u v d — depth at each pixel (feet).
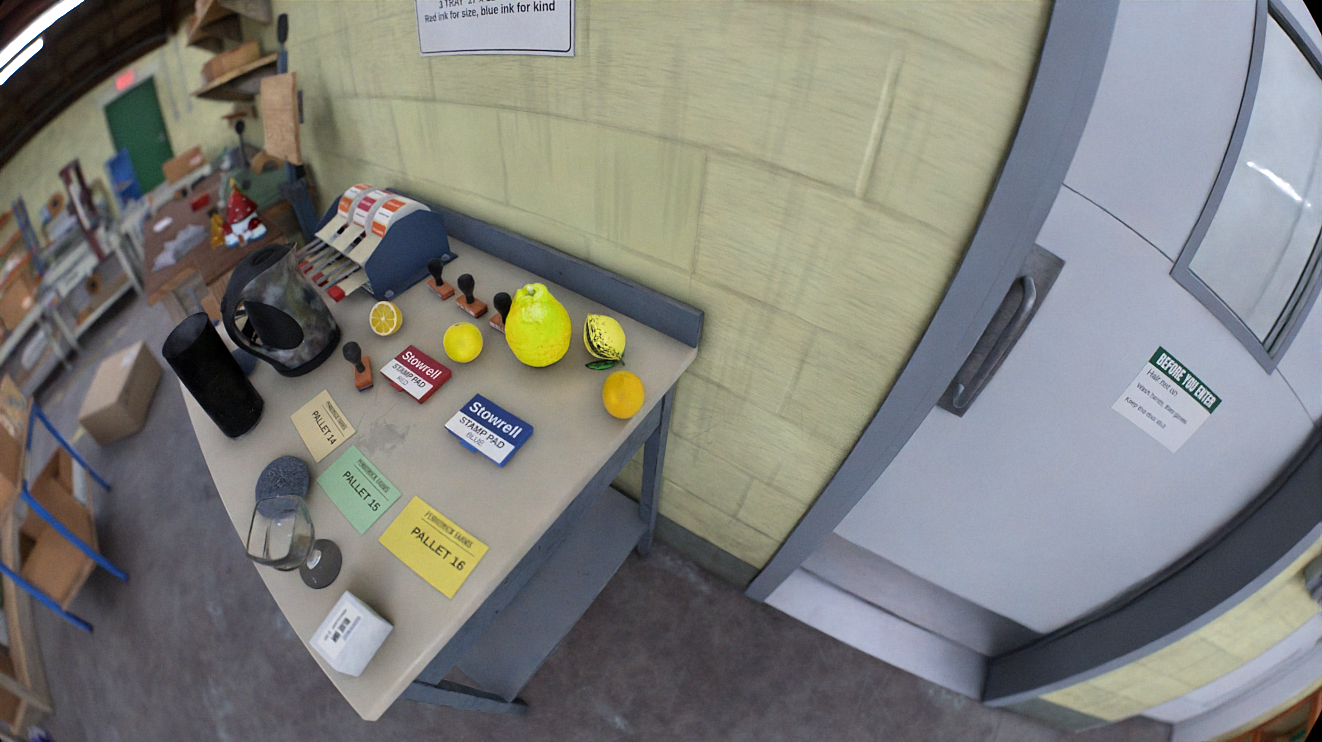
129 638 2.391
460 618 1.439
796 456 2.645
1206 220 0.851
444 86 2.324
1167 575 1.645
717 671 3.730
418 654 1.297
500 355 2.337
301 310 1.982
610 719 3.364
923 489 2.880
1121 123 0.985
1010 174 1.111
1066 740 2.564
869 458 2.259
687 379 2.780
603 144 2.036
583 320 2.559
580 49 1.743
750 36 1.358
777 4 1.223
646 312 2.485
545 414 2.093
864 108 1.317
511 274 2.840
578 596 3.373
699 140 1.767
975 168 1.207
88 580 2.527
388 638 1.315
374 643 1.250
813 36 1.241
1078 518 2.128
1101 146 1.114
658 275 2.386
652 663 3.771
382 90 2.663
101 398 3.969
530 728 3.228
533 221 2.668
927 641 3.818
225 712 2.445
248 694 2.717
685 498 3.739
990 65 0.957
